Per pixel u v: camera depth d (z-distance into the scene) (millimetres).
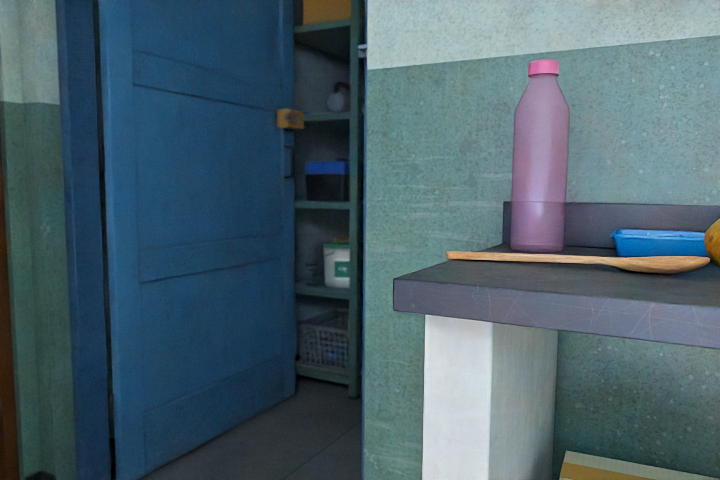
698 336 468
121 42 1675
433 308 575
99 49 1785
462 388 611
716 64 824
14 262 1590
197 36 1947
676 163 858
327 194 2594
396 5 1045
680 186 858
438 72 1019
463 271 641
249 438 2137
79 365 1663
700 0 826
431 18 1017
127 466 1778
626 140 887
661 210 851
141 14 1742
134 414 1790
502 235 966
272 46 2305
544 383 864
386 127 1076
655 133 868
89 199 1660
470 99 996
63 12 1564
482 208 1003
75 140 1611
